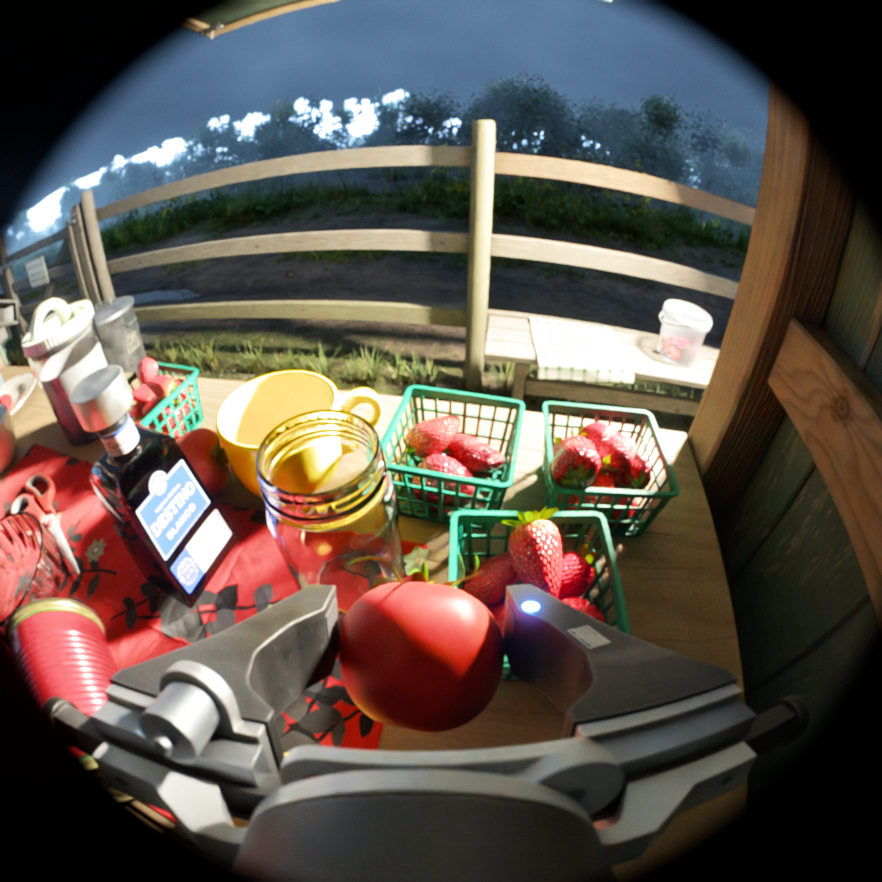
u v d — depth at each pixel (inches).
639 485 13.14
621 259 62.26
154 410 14.38
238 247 71.91
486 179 55.94
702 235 179.35
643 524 12.74
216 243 71.72
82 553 11.77
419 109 256.46
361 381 83.97
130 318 74.15
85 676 6.00
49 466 15.11
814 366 9.27
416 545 13.23
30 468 14.89
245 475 12.78
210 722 2.21
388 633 4.72
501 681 9.89
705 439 15.54
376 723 8.92
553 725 8.84
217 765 2.09
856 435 7.18
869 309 7.61
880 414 6.47
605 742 2.47
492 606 11.16
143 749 2.06
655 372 55.31
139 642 9.69
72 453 15.96
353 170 299.39
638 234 170.00
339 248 69.94
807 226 8.49
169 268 157.37
